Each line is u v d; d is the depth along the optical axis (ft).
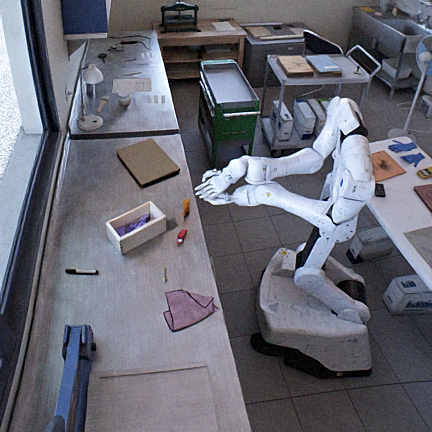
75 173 6.094
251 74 14.211
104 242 4.710
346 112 3.817
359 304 4.663
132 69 9.923
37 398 2.829
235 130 9.366
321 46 11.822
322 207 3.925
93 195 5.604
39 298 3.620
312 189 9.115
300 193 9.023
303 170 4.568
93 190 5.713
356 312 4.562
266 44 13.823
